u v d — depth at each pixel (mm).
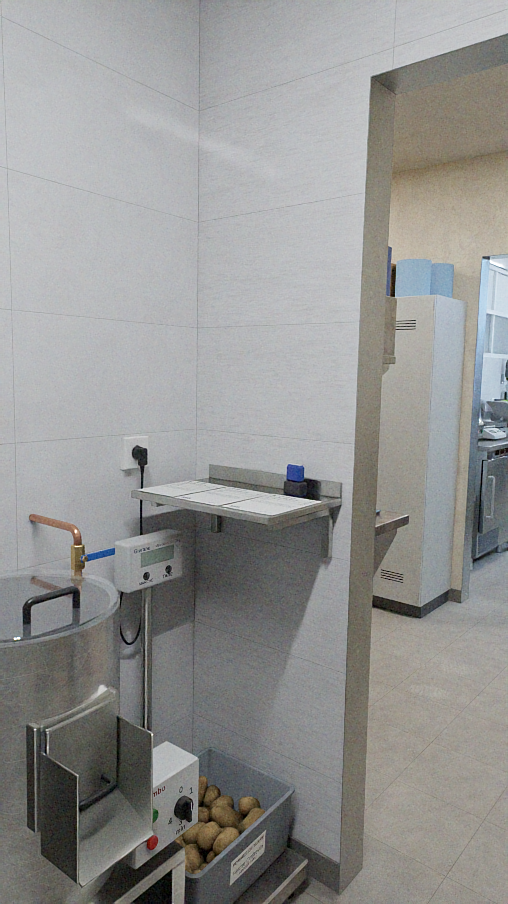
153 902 1559
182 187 1839
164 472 1883
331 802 1764
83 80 1565
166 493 1672
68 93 1537
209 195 1864
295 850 1846
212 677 2010
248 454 1850
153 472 1850
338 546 1685
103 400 1691
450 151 3648
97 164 1614
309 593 1754
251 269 1791
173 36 1768
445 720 2644
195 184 1877
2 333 1459
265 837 1684
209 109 1839
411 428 3615
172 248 1830
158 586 1907
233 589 1927
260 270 1772
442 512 3814
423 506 3607
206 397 1934
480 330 3829
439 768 2325
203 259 1898
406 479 3658
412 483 3637
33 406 1535
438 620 3709
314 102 1627
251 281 1794
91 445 1674
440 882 1814
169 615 1953
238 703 1950
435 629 3577
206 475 1959
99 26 1587
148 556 1719
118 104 1648
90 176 1602
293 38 1651
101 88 1605
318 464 1703
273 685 1859
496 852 1933
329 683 1737
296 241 1692
